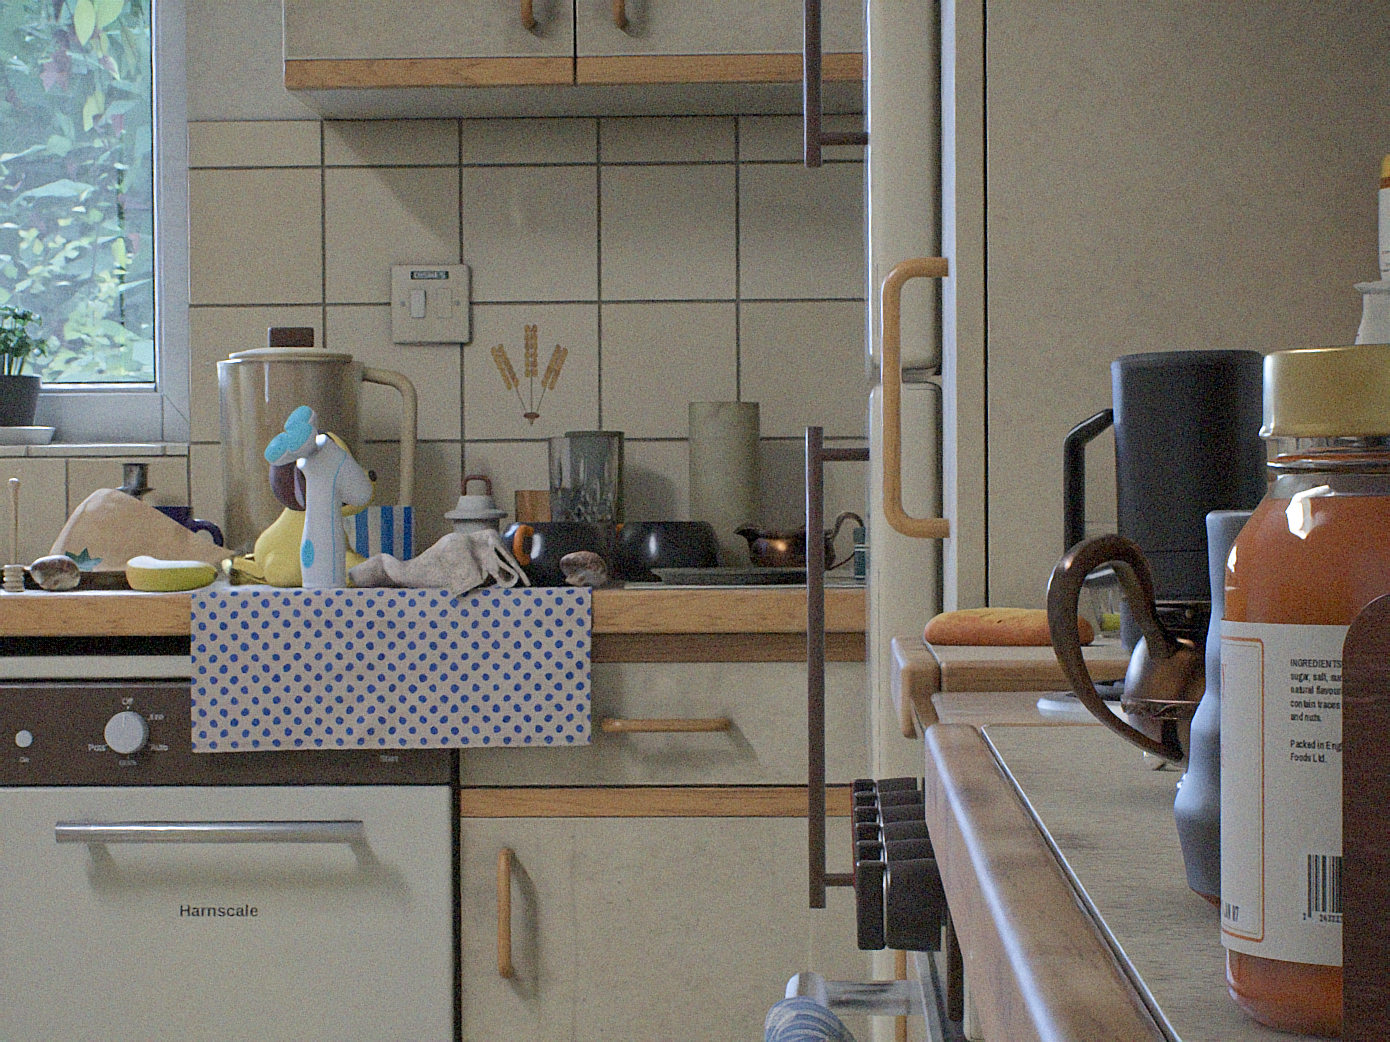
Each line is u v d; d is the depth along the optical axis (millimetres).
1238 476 2040
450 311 4277
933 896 1475
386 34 3969
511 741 3679
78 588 3903
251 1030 3726
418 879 3713
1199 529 2036
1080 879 840
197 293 4303
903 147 2678
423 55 3967
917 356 2683
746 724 3712
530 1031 3733
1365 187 2363
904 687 1992
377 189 4289
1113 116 2370
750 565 4156
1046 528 2380
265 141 4293
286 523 3874
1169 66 2367
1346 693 498
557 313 4283
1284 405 598
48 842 3731
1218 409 2036
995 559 2382
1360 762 497
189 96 4303
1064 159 2372
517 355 4287
